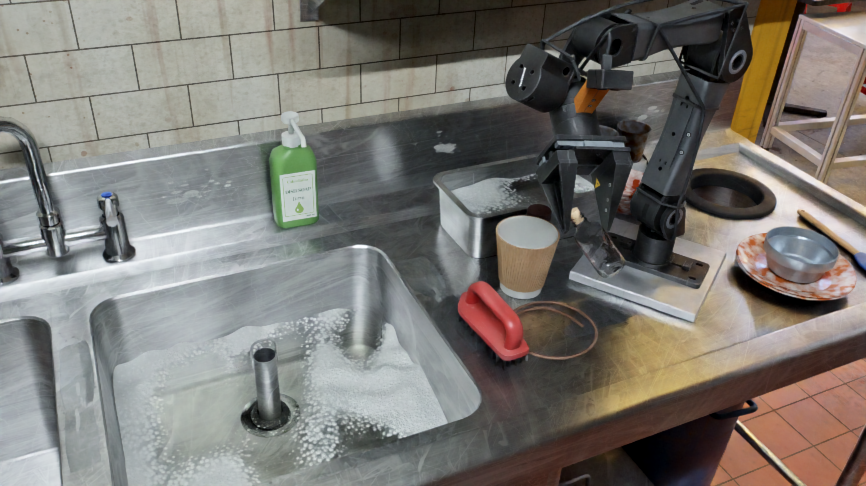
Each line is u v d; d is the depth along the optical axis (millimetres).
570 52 1051
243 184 1378
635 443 1837
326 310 1439
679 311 1249
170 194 1328
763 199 1582
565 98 1022
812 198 1616
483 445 988
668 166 1230
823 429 2239
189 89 1278
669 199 1252
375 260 1404
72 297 1237
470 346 1178
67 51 1169
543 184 1023
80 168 1244
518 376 1127
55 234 1223
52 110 1204
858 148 3858
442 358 1208
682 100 1195
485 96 1537
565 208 988
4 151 1206
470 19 1432
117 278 1284
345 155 1436
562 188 978
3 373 1226
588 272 1324
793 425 2247
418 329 1283
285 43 1307
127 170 1275
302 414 1227
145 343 1309
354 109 1428
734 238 1471
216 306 1333
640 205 1277
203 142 1327
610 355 1174
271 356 1299
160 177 1305
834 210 1577
